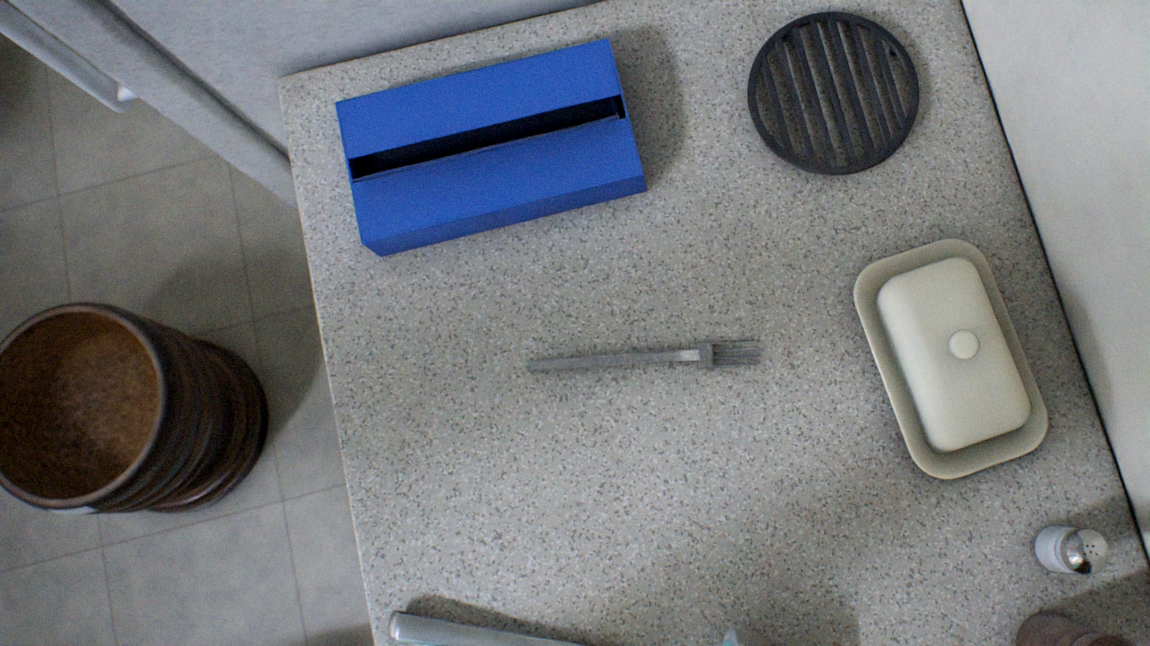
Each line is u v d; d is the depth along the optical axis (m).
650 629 0.879
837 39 0.982
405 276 0.945
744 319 0.938
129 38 0.891
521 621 0.880
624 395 0.922
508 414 0.918
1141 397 0.830
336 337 0.933
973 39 1.006
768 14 1.004
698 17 1.003
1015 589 0.888
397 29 0.985
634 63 0.992
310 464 1.801
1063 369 0.929
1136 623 0.882
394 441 0.913
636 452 0.911
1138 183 0.744
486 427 0.916
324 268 0.947
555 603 0.883
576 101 0.930
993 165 0.971
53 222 1.894
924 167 0.970
